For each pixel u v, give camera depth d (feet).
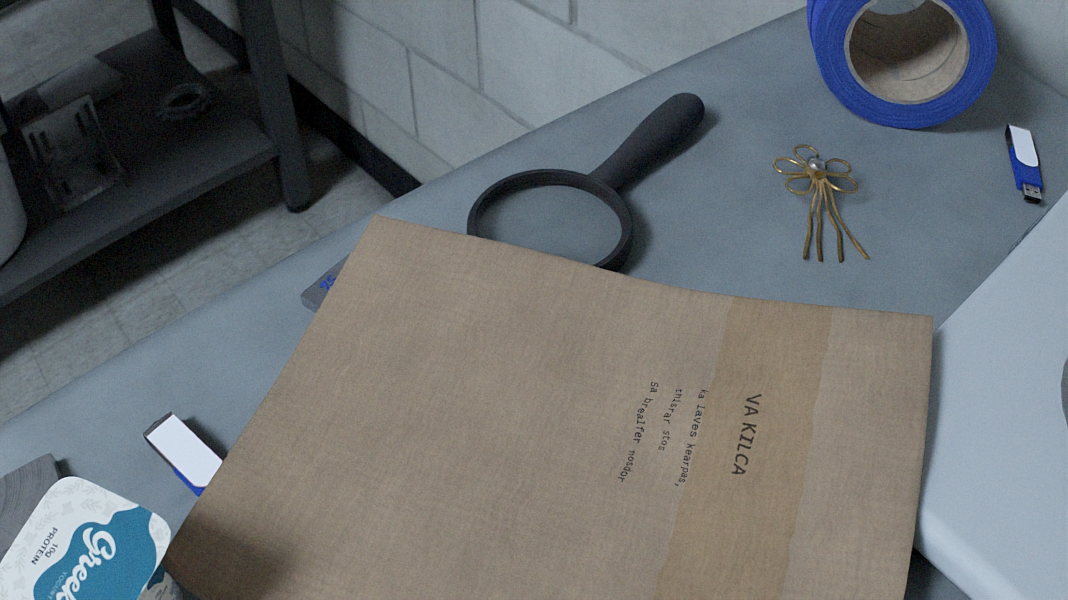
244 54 7.025
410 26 4.594
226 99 5.804
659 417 1.223
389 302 1.383
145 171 5.340
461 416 1.260
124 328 5.296
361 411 1.270
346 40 5.330
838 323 1.237
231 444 1.274
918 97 1.648
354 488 1.186
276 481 1.184
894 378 1.138
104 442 1.283
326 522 1.149
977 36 1.488
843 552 1.033
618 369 1.285
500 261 1.409
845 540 1.039
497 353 1.323
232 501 1.154
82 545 0.976
